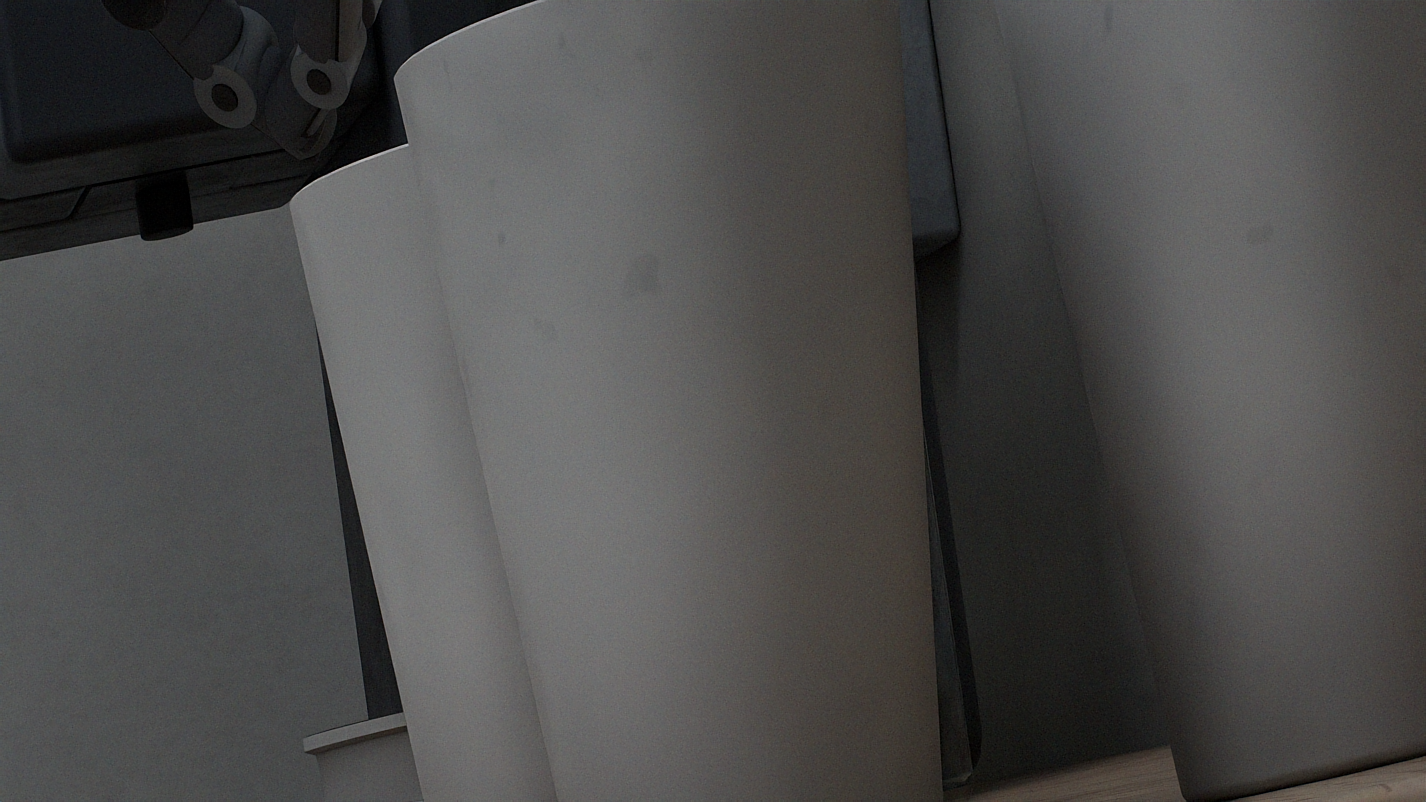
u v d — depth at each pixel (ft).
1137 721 4.849
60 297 5.507
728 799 2.025
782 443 2.026
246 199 4.759
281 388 5.573
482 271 2.063
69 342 5.504
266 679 5.532
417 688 2.388
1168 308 2.134
